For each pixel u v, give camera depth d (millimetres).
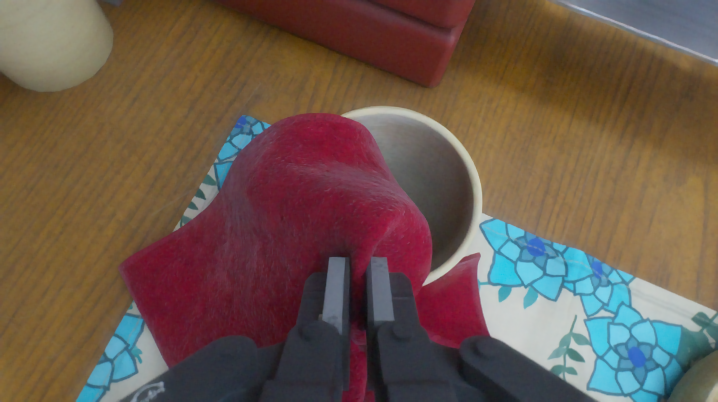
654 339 249
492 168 274
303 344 104
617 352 246
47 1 222
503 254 258
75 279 240
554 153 279
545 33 305
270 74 283
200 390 91
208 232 220
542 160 277
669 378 243
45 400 223
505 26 304
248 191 177
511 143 279
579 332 244
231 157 264
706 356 240
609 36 307
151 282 225
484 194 268
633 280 258
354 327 143
